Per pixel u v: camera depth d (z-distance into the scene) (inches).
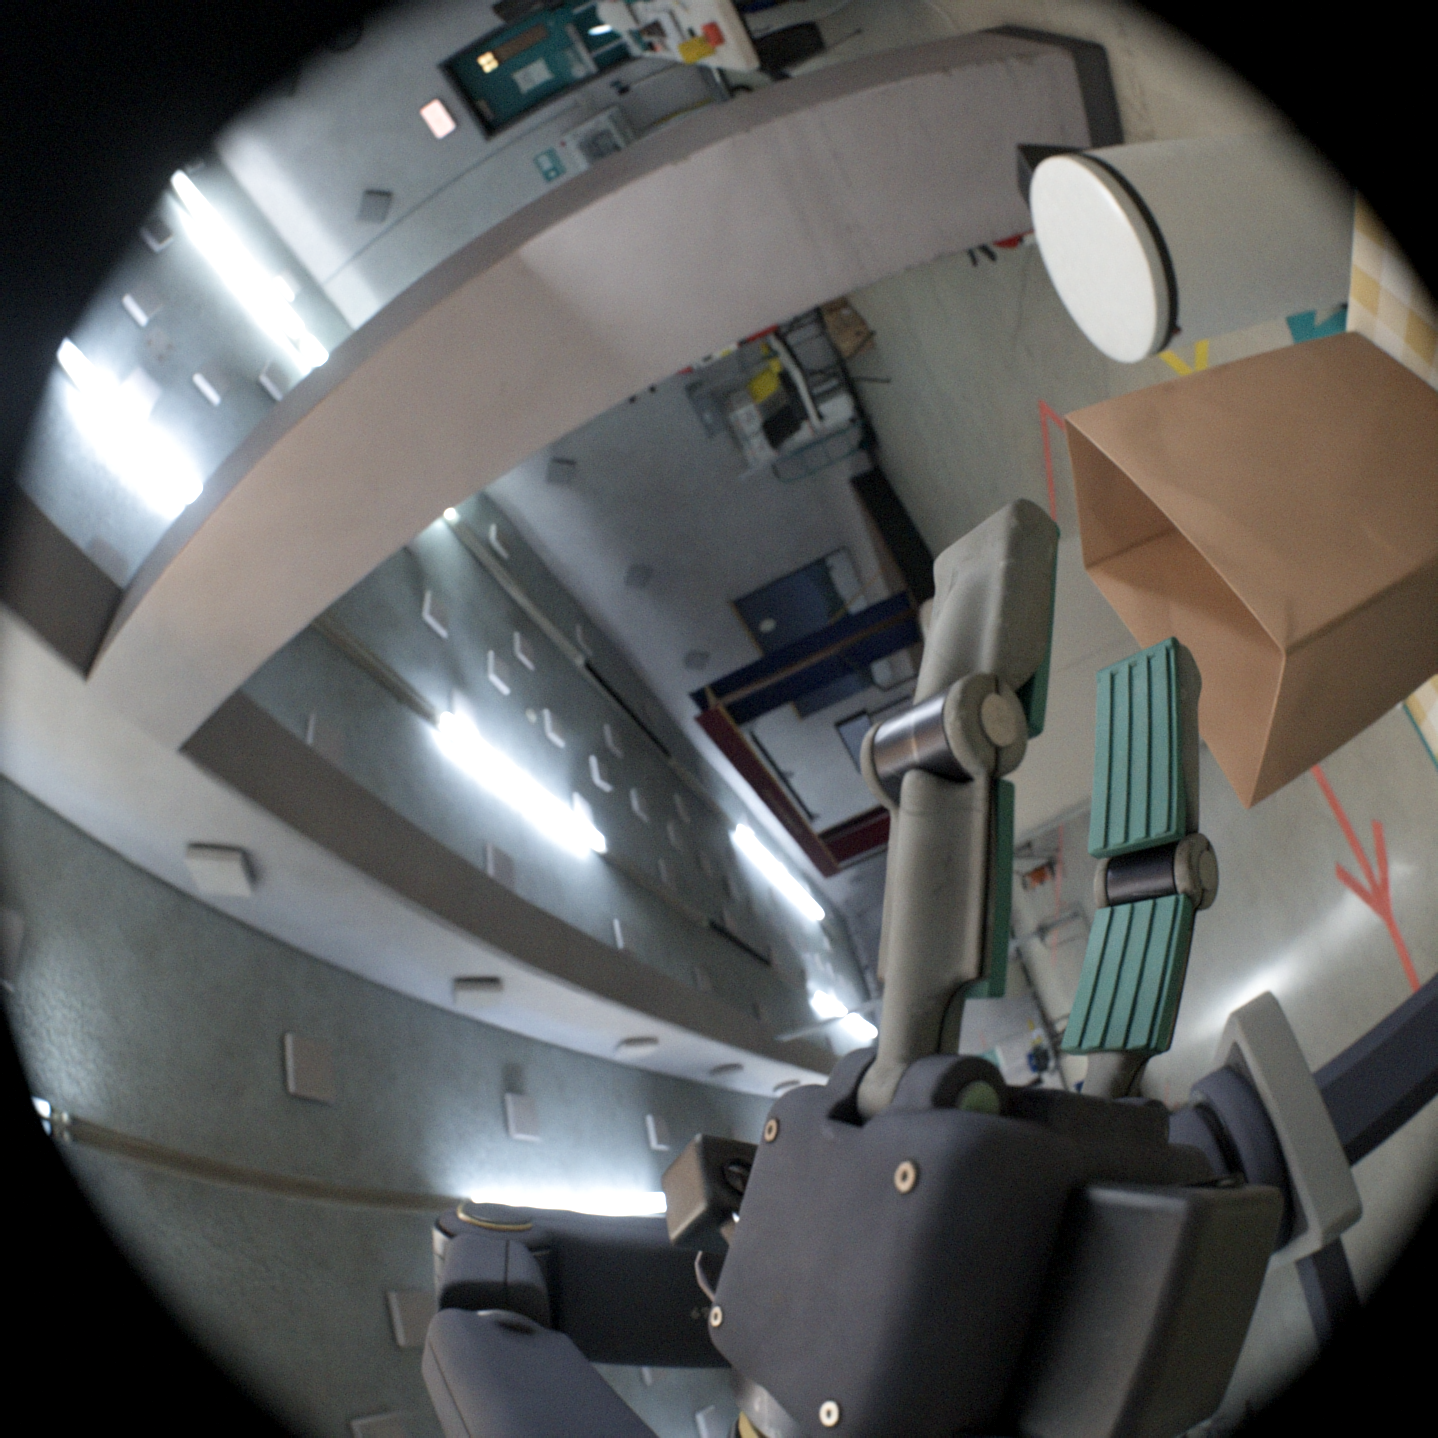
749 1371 3.09
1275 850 77.58
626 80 168.12
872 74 42.22
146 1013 77.31
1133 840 5.21
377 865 111.13
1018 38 40.94
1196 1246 2.15
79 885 71.67
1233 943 101.99
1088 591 91.53
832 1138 3.53
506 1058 171.39
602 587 352.81
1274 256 24.06
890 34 67.39
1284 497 8.89
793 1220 3.46
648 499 319.27
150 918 85.47
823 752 517.14
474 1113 149.54
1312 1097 10.44
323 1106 107.89
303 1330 74.02
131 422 94.67
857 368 260.07
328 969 125.66
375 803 116.40
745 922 426.17
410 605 207.07
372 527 60.69
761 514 342.56
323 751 144.66
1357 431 8.88
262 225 155.92
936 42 45.48
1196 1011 133.71
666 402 282.08
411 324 47.06
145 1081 71.31
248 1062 95.21
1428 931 43.14
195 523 54.40
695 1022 221.59
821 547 368.43
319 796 101.57
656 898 314.01
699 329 55.32
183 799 79.27
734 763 339.47
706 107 181.63
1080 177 25.36
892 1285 2.63
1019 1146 2.89
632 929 271.76
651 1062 233.59
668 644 396.35
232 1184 74.60
